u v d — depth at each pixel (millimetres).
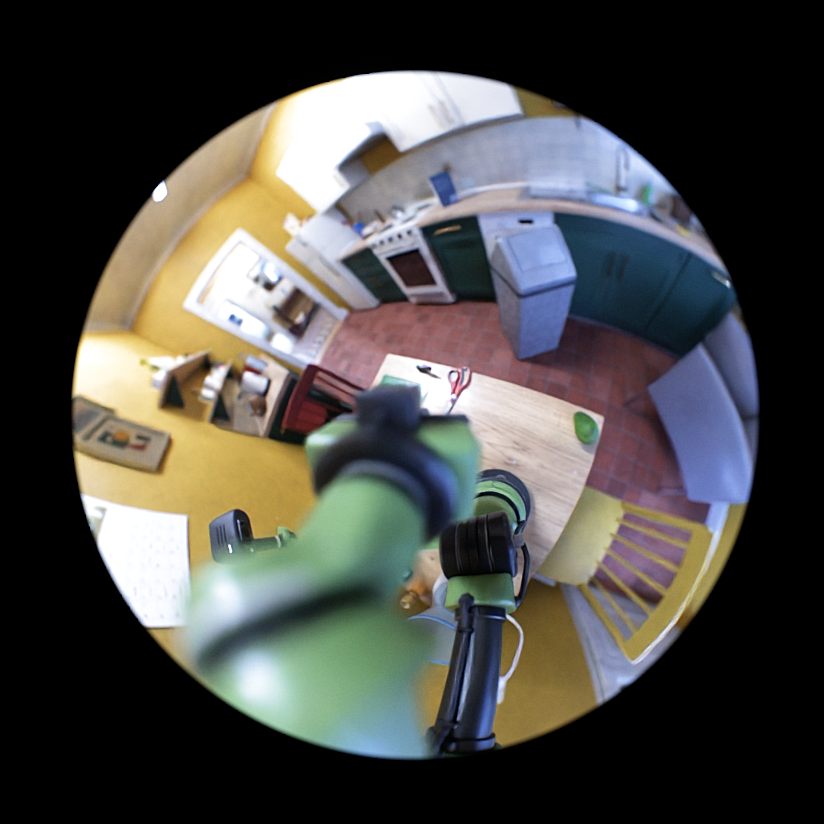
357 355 2112
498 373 1229
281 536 254
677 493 287
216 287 1719
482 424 464
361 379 1930
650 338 590
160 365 383
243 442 705
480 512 212
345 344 2350
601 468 729
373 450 64
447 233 861
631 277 398
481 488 274
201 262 713
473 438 78
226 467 474
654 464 513
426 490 66
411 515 52
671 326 359
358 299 2120
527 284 595
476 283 1228
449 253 1039
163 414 345
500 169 455
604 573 489
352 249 1264
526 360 1146
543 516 326
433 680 130
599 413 810
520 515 229
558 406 376
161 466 215
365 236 1214
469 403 498
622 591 348
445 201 707
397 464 64
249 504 416
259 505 444
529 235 465
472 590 105
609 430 752
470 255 982
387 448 63
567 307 684
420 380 601
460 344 1451
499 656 51
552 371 1033
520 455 396
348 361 2174
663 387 359
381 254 1167
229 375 1467
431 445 74
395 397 82
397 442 62
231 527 151
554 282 555
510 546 121
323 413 1161
